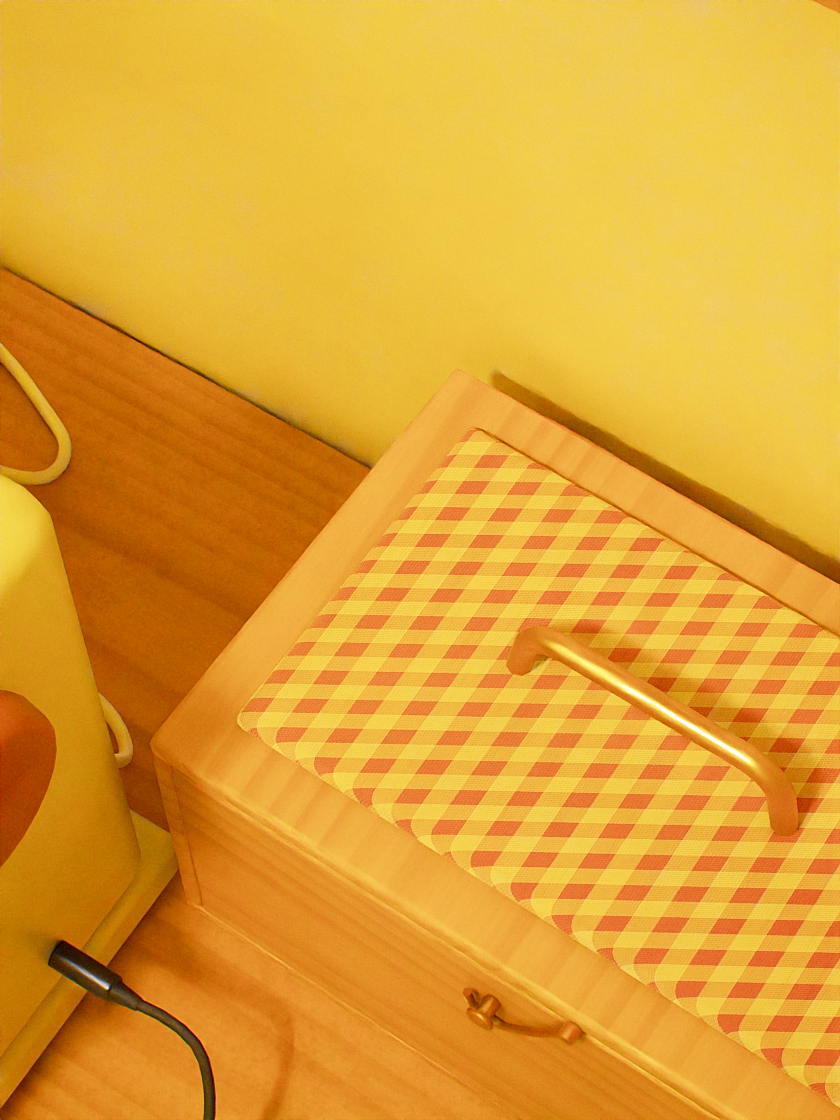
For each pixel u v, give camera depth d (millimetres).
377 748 913
